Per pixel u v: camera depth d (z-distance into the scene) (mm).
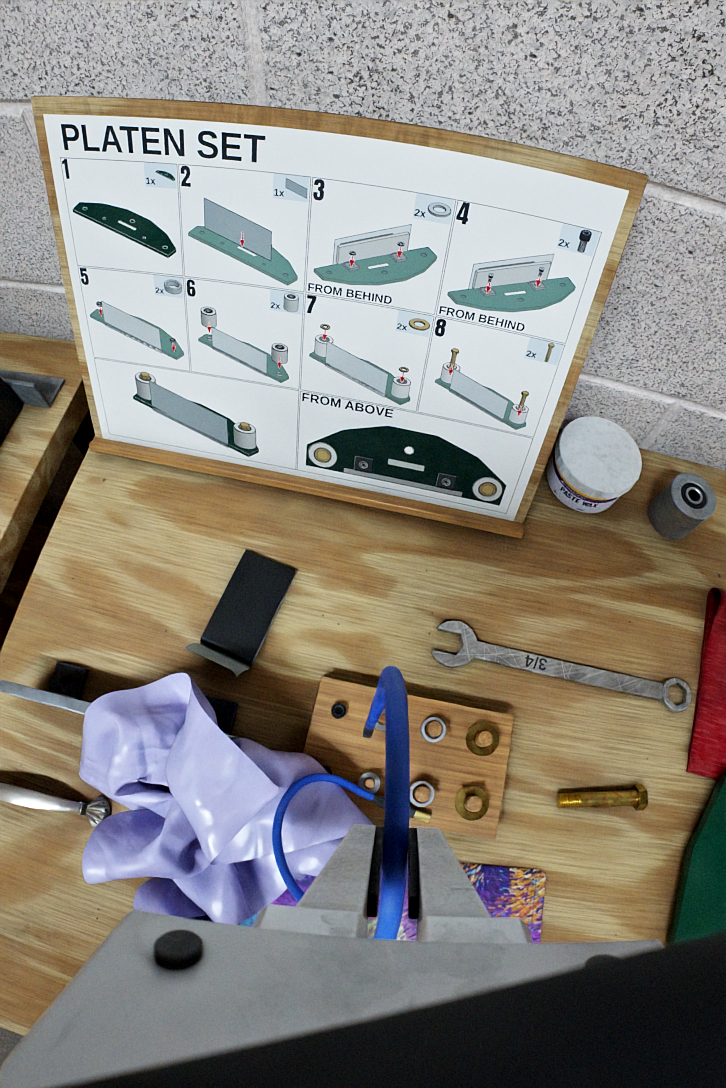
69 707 396
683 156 314
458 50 290
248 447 522
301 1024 51
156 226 388
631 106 296
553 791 442
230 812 328
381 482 524
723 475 578
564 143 328
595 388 536
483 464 490
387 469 513
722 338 438
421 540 528
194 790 330
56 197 380
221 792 331
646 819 433
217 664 473
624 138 315
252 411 494
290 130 330
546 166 321
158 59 321
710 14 241
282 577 499
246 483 544
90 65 328
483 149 321
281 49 306
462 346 419
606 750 456
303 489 528
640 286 415
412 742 432
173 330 449
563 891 409
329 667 477
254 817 344
